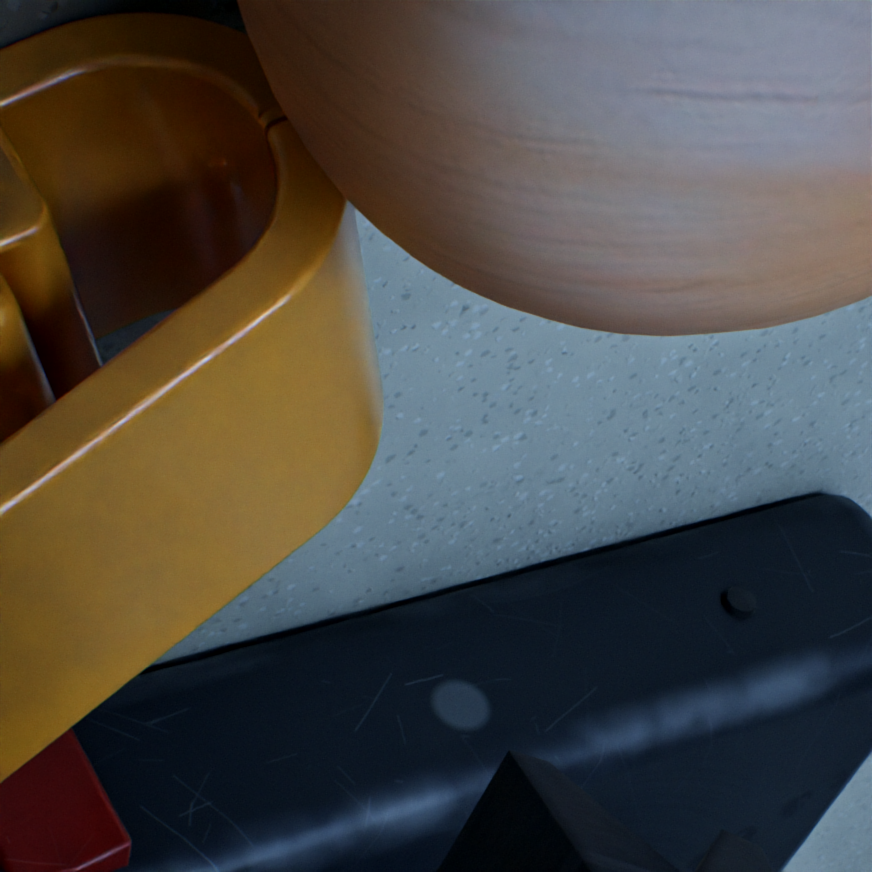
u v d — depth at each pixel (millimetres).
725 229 172
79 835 295
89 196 233
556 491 350
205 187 234
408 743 330
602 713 347
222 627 330
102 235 238
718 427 361
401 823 326
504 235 176
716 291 180
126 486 209
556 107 164
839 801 548
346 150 178
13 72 218
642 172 167
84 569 213
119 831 295
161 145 229
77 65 218
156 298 251
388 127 172
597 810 76
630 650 356
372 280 281
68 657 221
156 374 203
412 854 333
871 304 355
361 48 168
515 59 163
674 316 185
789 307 186
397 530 334
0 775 227
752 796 391
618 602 361
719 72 162
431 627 345
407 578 347
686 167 167
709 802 382
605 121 164
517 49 162
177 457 211
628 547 373
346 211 213
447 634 345
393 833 326
